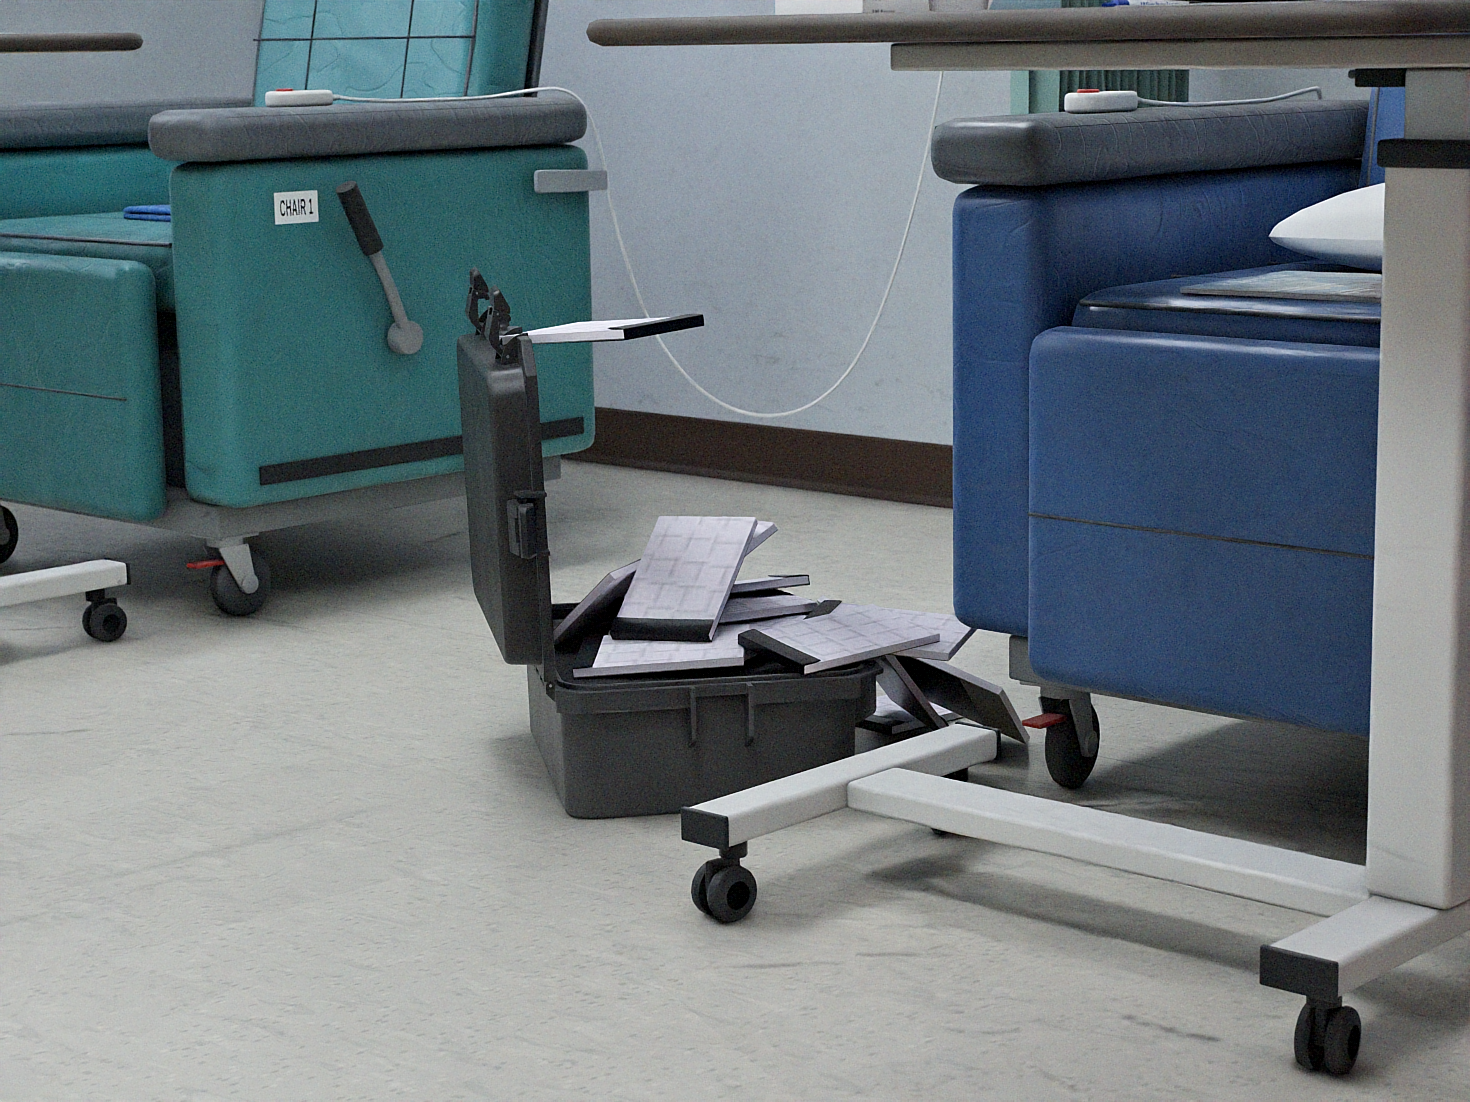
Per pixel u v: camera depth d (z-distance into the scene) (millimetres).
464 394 2884
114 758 2941
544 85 4898
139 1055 2075
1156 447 2483
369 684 3260
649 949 2296
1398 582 2027
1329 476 2368
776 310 4605
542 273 3861
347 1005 2175
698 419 4760
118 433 3562
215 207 3451
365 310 3631
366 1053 2071
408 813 2712
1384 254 1997
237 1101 1982
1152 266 2743
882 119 4394
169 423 3712
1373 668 2053
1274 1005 2141
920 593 3736
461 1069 2035
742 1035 2095
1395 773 2052
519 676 3288
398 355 3682
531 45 4005
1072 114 2698
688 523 2903
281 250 3518
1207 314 2521
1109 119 2661
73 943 2337
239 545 3630
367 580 3891
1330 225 2704
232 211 3456
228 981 2235
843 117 4447
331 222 3573
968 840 2590
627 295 4835
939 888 2446
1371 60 1991
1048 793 2745
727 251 4660
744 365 4672
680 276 4743
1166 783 2775
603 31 2268
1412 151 1965
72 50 3249
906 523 4272
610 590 2858
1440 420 1985
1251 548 2431
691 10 4635
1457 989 2170
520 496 2590
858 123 4428
